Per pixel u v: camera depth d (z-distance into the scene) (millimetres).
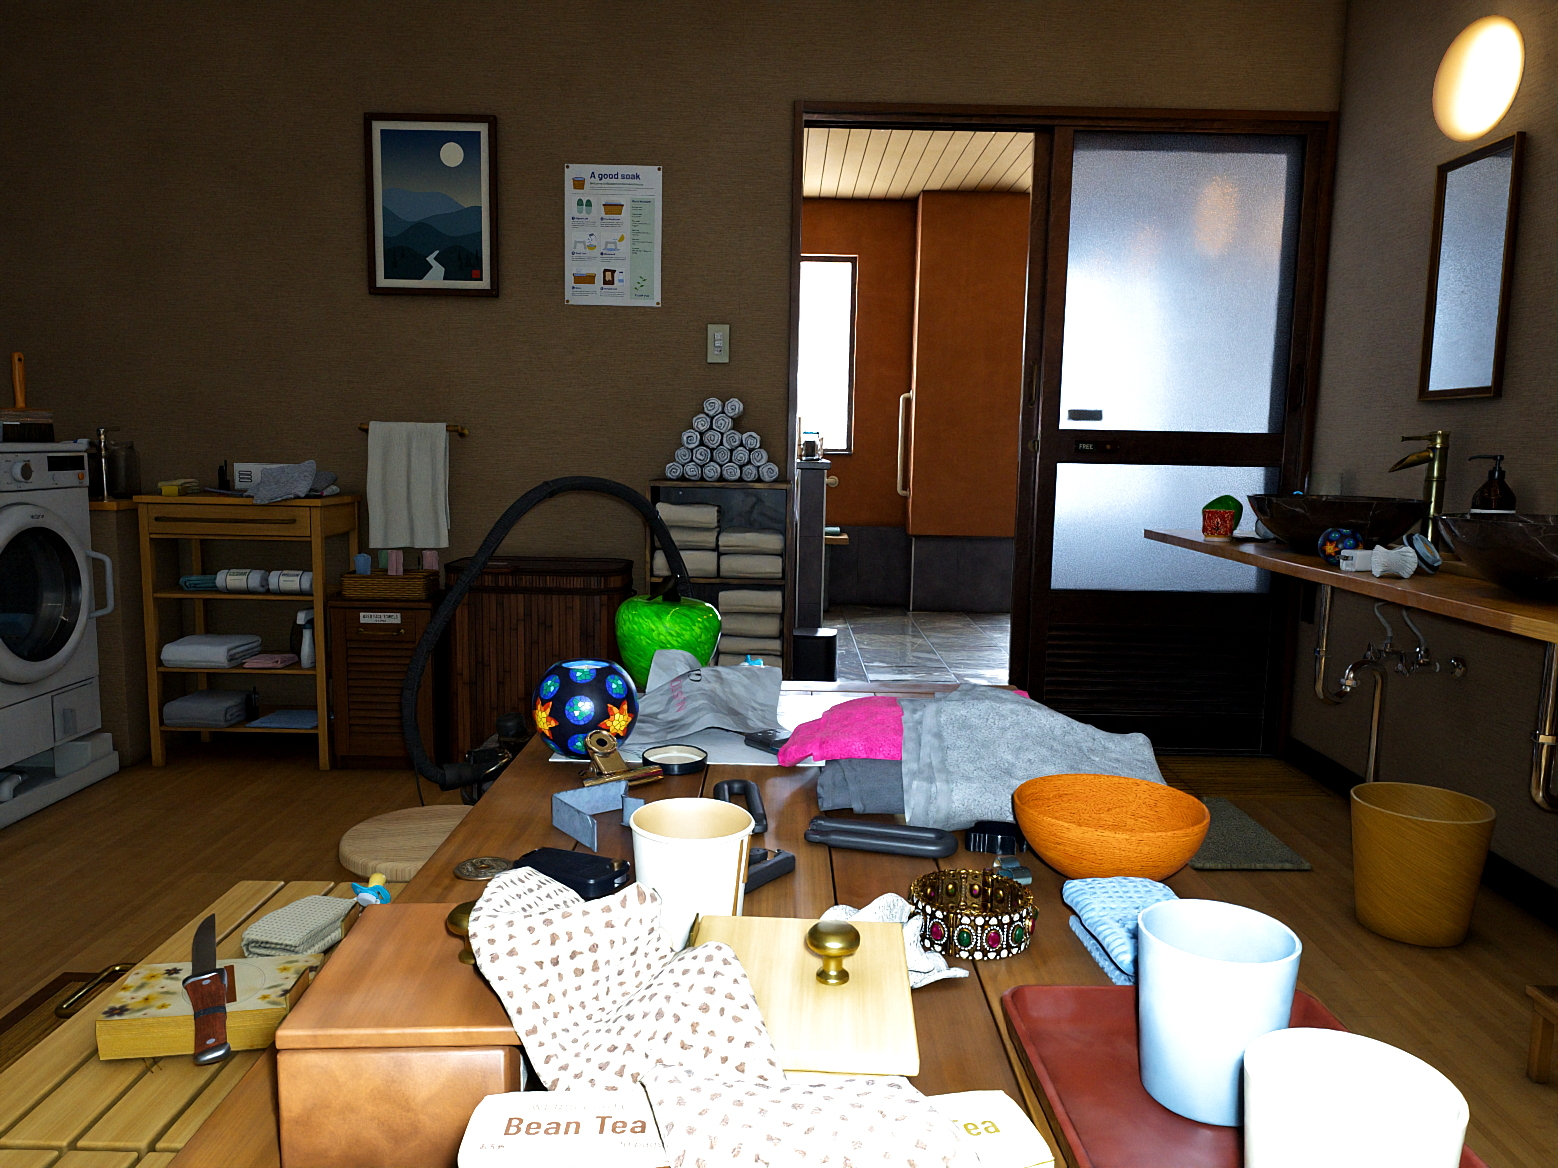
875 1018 423
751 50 3397
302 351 3515
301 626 3353
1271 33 3389
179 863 2606
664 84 3410
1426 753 2890
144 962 1210
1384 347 3130
